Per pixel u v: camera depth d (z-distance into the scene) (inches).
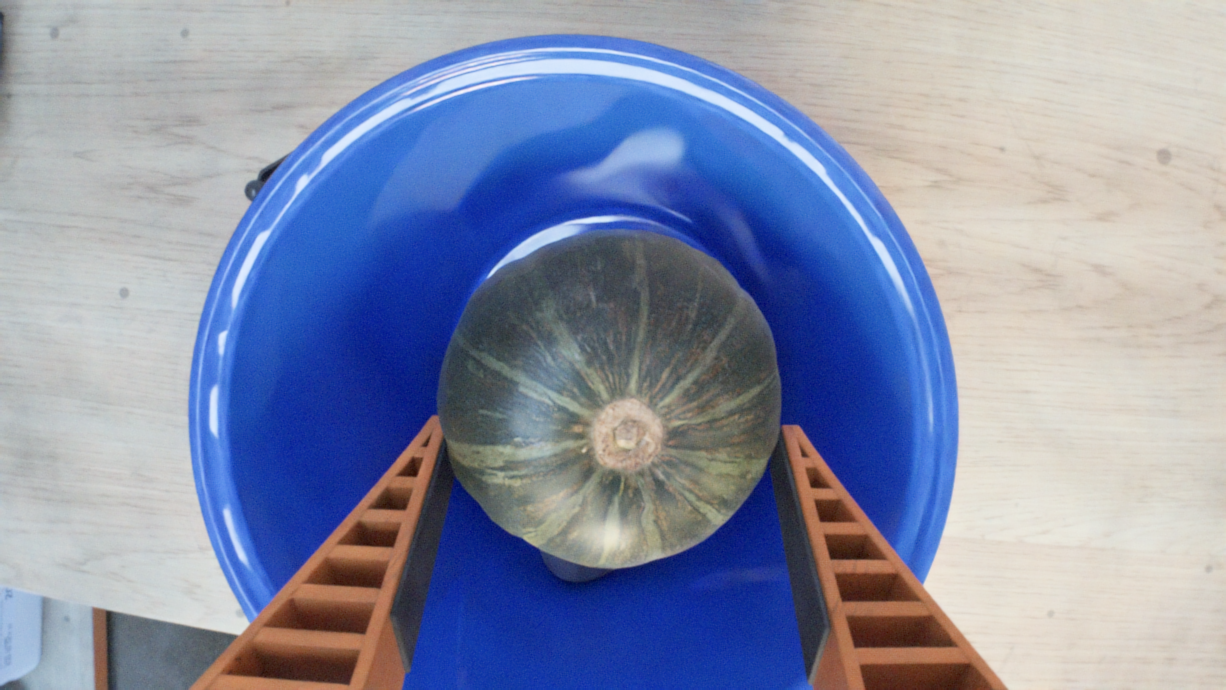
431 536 6.08
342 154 10.42
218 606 21.78
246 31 20.91
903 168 20.12
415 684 12.10
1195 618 20.22
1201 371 19.91
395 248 14.50
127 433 21.68
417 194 13.32
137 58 21.13
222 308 10.55
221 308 10.54
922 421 10.15
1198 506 20.08
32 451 21.90
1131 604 20.31
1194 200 19.70
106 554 21.91
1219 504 20.04
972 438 20.35
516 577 16.52
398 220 13.66
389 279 15.15
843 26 20.02
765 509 16.24
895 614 5.11
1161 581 20.23
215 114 21.07
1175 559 20.18
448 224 15.82
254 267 10.56
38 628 55.07
